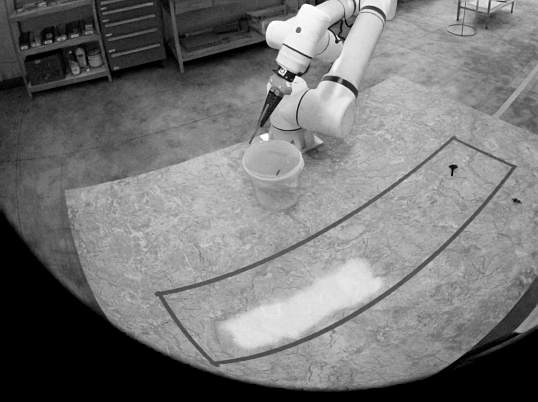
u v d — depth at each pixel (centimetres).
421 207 95.7
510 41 403.2
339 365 34.0
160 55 332.5
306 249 80.3
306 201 101.7
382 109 159.0
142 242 70.7
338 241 83.7
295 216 94.5
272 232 86.7
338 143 134.5
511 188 95.5
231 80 325.5
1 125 164.6
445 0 598.5
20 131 173.7
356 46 136.8
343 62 131.8
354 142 134.9
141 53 317.4
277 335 45.7
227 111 271.7
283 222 91.5
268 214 94.6
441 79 321.8
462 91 296.0
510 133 128.5
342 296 61.8
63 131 200.8
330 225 90.6
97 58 297.2
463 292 56.0
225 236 82.5
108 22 287.7
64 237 95.4
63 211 117.7
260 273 69.3
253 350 38.1
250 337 43.4
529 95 273.0
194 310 49.3
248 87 313.5
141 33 311.2
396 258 75.0
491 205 89.9
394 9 160.1
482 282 57.7
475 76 321.9
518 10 531.5
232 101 287.9
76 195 79.5
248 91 306.2
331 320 52.6
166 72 333.3
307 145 128.9
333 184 110.4
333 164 121.5
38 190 121.7
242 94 300.5
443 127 140.8
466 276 62.1
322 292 63.4
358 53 134.9
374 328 48.6
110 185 92.6
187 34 384.7
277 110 123.4
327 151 129.4
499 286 53.5
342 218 93.7
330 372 30.7
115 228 72.3
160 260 65.6
